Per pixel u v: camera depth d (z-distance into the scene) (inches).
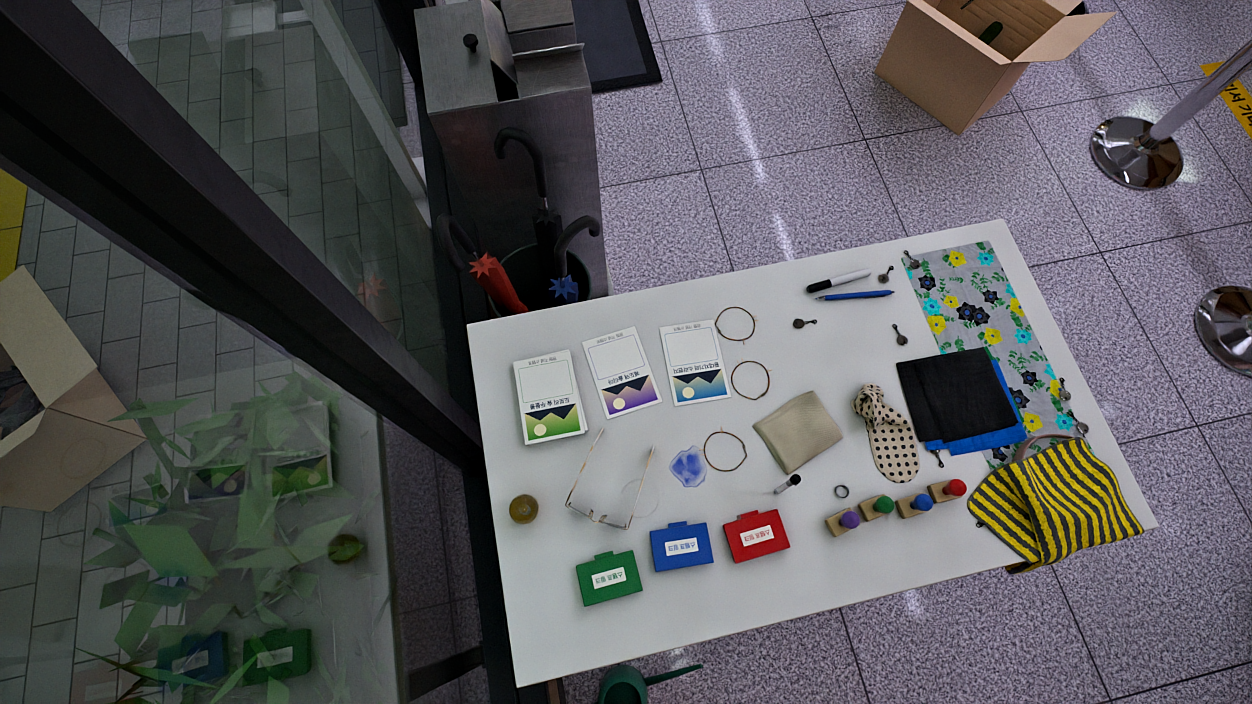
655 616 36.32
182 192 16.83
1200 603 64.52
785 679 61.63
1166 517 67.62
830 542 37.90
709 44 91.43
